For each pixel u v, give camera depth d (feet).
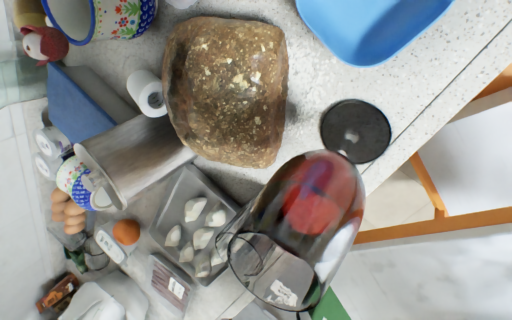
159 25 1.227
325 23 0.833
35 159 1.995
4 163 2.083
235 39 0.870
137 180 1.159
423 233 1.060
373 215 4.239
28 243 2.907
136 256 2.447
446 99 0.823
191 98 0.936
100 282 2.585
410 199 3.844
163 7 1.175
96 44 1.488
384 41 0.807
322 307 4.670
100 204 1.811
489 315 1.003
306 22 0.779
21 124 2.000
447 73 0.794
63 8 1.086
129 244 2.039
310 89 1.017
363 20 0.823
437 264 1.018
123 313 2.433
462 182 2.447
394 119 0.919
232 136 0.966
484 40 0.724
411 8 0.751
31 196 2.524
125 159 1.146
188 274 2.110
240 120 0.930
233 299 1.943
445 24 0.749
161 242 1.986
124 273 2.784
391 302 1.202
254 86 0.889
